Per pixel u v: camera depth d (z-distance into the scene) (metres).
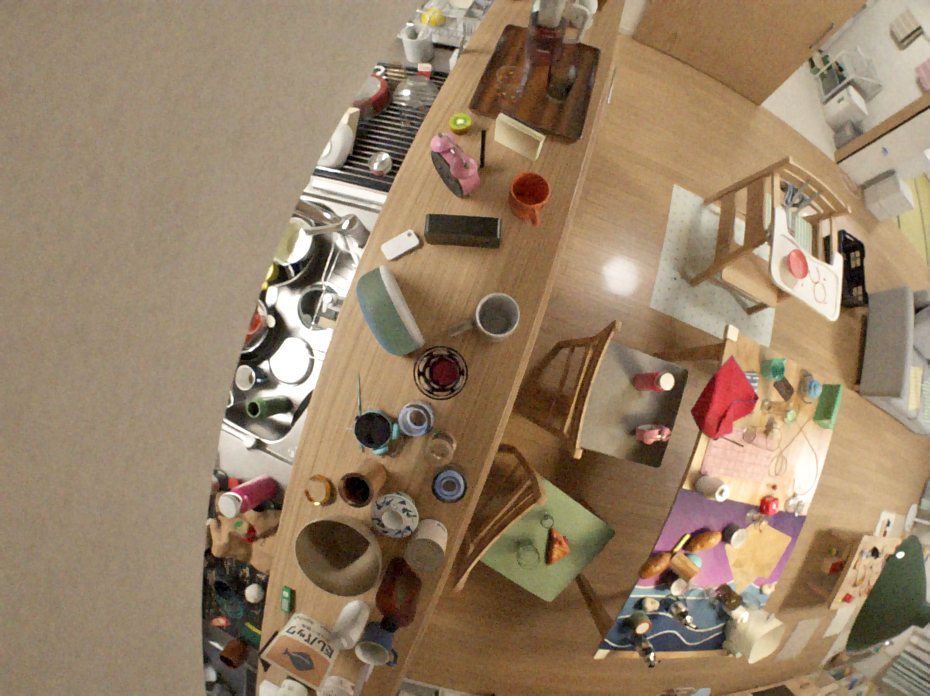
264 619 0.741
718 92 1.976
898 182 1.468
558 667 1.754
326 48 0.185
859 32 1.293
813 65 2.046
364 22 0.204
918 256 1.932
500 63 0.821
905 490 1.792
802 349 1.869
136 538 0.149
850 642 0.362
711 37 1.622
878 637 0.300
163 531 0.178
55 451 0.089
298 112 0.198
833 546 1.780
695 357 1.431
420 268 0.792
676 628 1.100
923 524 1.626
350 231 0.918
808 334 1.875
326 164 0.995
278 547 0.755
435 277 0.791
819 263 1.164
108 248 0.104
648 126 1.945
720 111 1.964
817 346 1.871
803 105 1.996
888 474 1.808
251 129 0.165
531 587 1.375
